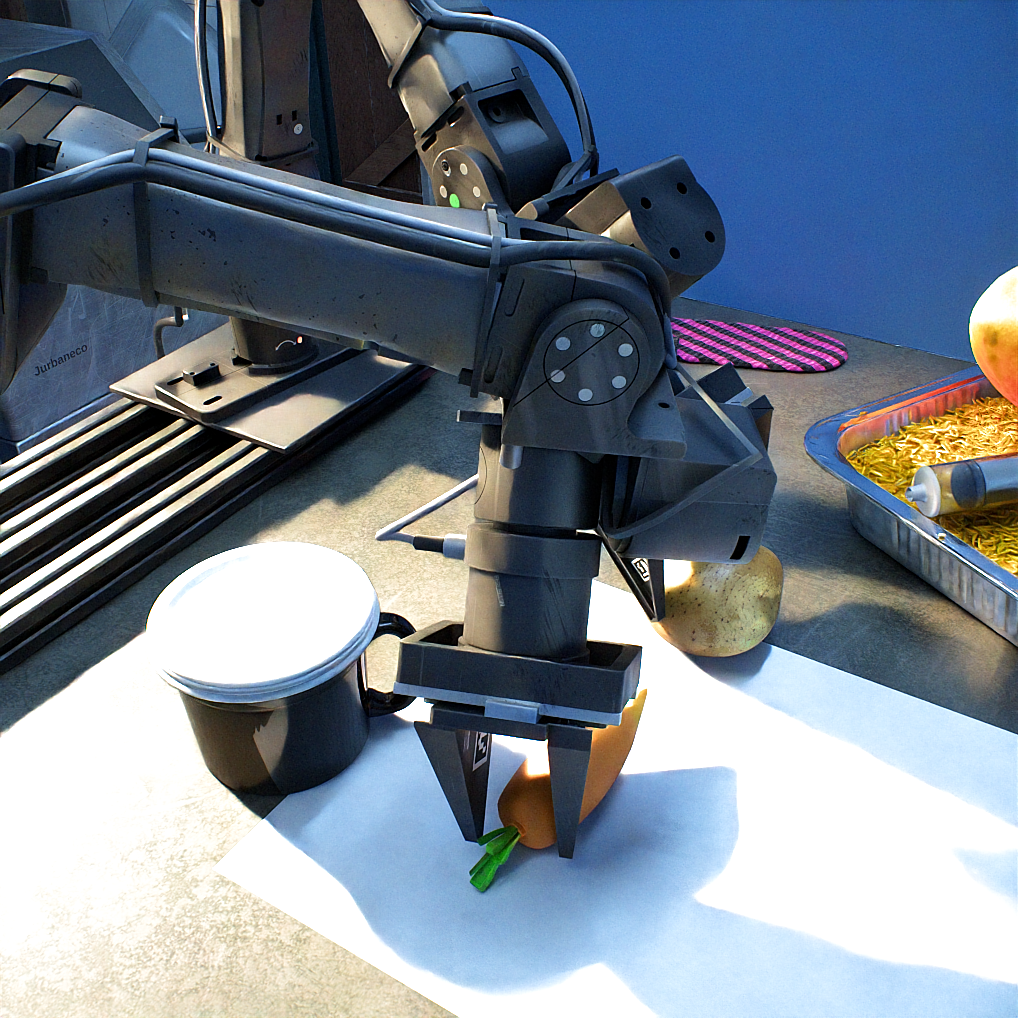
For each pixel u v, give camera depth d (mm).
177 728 661
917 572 750
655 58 1013
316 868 578
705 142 1026
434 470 876
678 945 536
